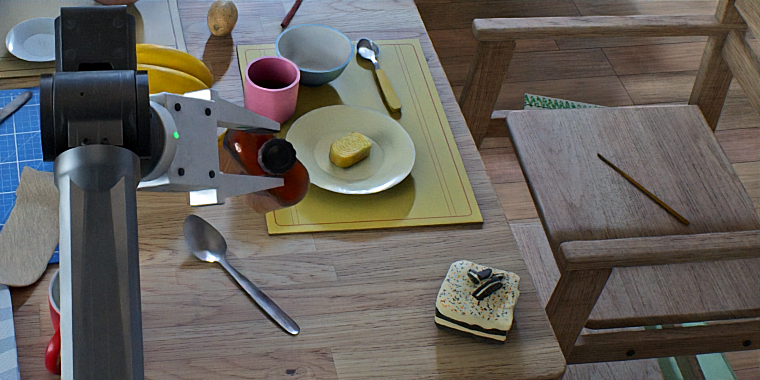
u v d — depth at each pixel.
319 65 1.529
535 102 2.612
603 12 2.880
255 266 1.286
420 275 1.278
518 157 1.697
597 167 1.671
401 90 1.512
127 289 0.695
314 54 1.540
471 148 1.435
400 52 1.572
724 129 2.549
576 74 2.691
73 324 0.683
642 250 1.338
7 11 1.631
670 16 1.692
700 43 2.790
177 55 1.424
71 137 0.737
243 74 1.532
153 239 1.315
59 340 1.114
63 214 0.722
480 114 1.769
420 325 1.225
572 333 1.426
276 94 1.400
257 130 1.024
